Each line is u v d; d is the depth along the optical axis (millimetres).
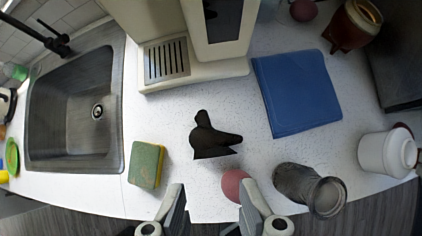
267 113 280
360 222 910
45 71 410
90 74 493
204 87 306
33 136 436
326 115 252
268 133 279
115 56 349
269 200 270
